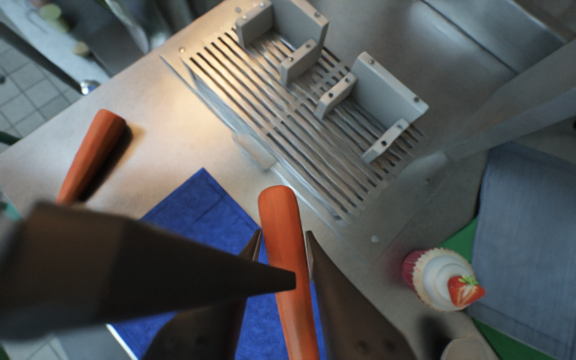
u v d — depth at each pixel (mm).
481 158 303
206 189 270
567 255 273
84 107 289
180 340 67
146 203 267
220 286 61
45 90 1250
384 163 246
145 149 281
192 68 259
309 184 236
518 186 290
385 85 214
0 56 1280
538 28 288
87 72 848
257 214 271
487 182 293
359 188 238
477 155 304
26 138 277
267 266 88
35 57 652
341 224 251
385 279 263
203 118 295
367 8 334
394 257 269
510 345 251
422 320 255
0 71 1260
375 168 244
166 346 65
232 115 274
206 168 280
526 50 311
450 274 208
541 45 297
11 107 1218
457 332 254
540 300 260
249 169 283
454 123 299
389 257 269
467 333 255
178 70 294
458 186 293
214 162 283
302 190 268
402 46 322
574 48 214
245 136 277
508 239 273
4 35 578
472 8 321
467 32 345
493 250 269
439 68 317
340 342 69
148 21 448
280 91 258
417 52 321
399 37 325
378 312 80
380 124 256
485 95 311
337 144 248
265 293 83
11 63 1274
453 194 290
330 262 111
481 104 308
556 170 298
